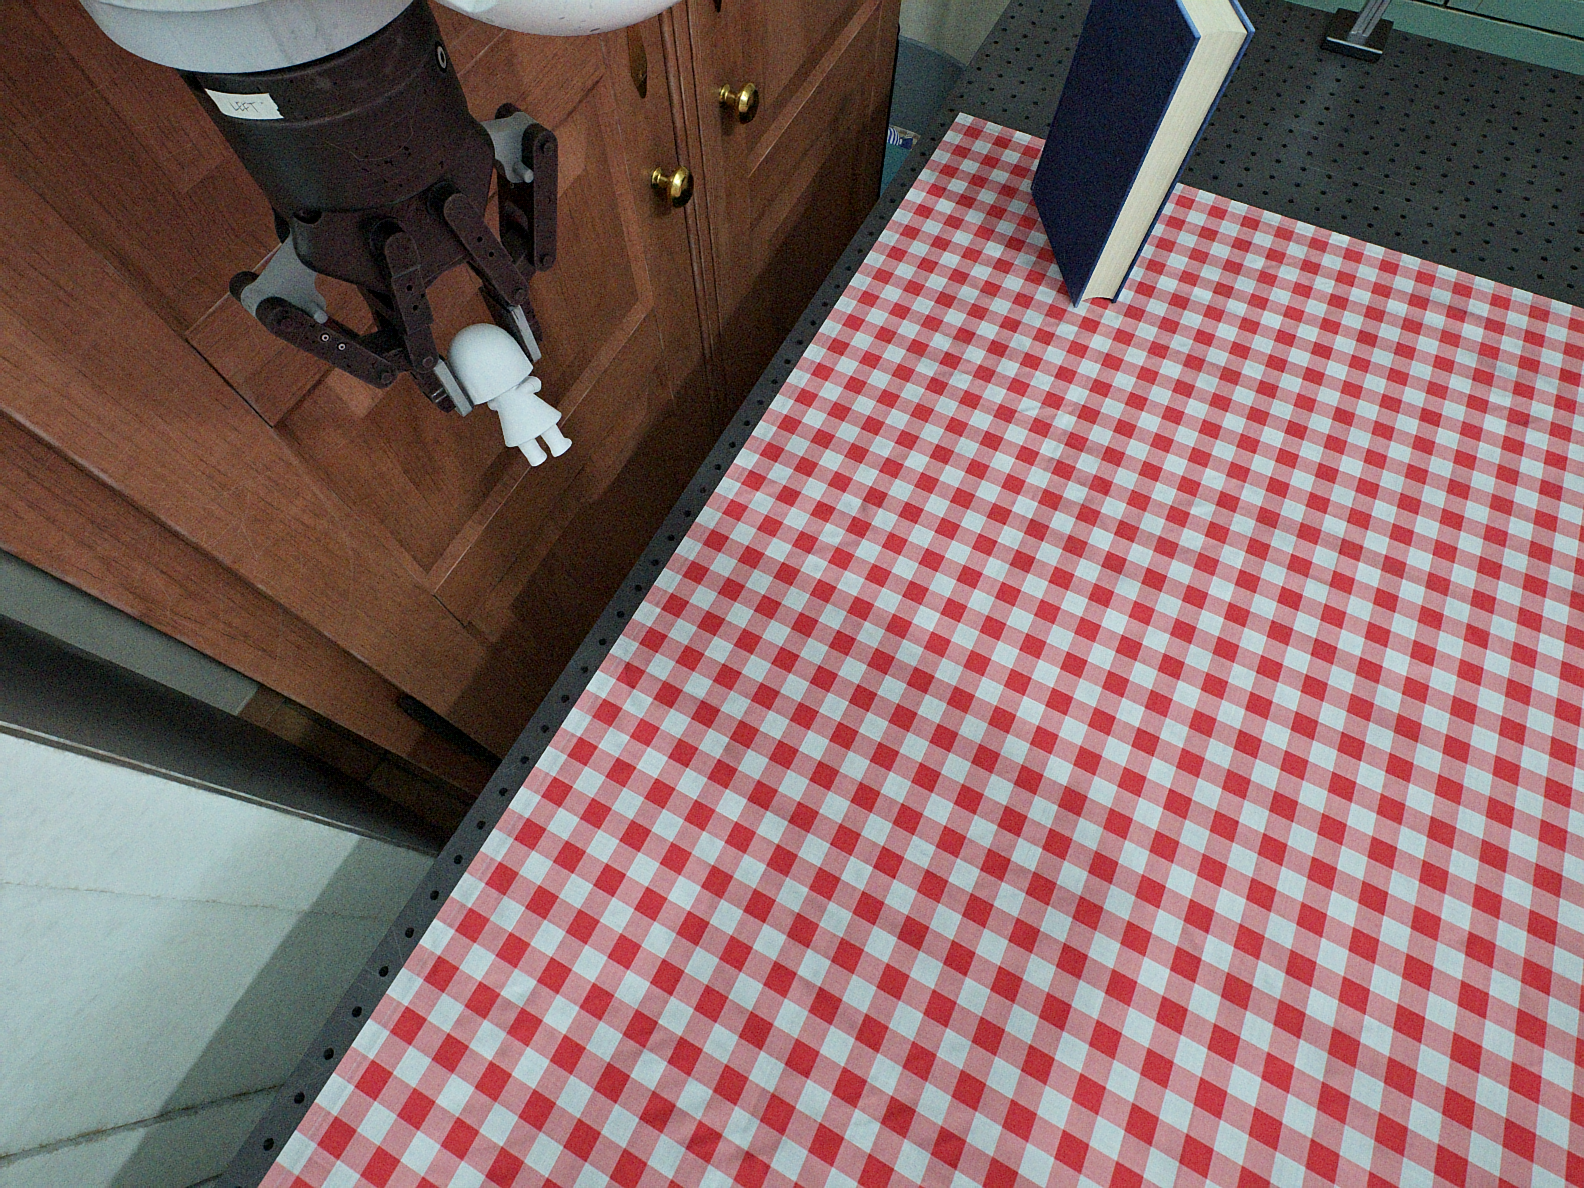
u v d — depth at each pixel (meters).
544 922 0.523
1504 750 0.570
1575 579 0.625
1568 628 0.608
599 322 0.725
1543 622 0.610
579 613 0.952
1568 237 0.775
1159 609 0.615
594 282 0.691
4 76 0.303
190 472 0.425
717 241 0.859
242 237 0.406
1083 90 0.676
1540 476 0.664
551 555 0.827
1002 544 0.638
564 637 0.942
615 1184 0.465
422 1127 0.477
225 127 0.241
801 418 0.689
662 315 0.823
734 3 0.706
